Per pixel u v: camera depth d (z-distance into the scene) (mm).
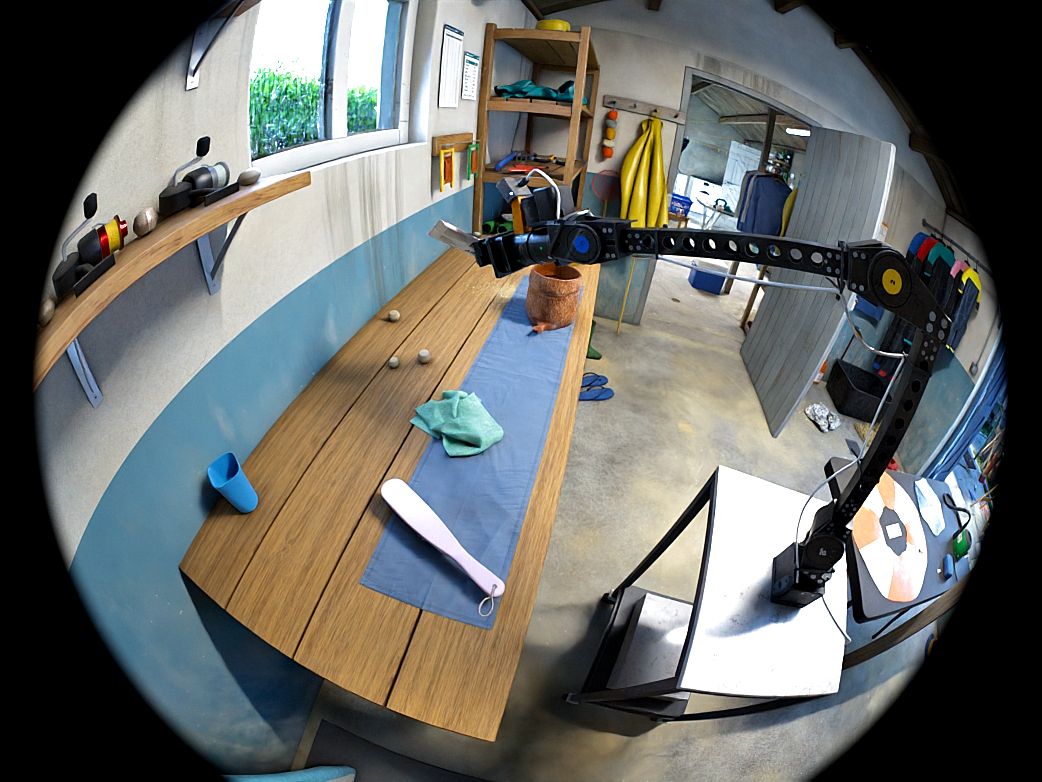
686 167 7141
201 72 190
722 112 5574
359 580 457
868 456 314
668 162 1970
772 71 1230
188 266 362
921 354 210
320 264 702
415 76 804
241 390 551
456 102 1010
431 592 461
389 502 525
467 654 398
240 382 545
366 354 849
